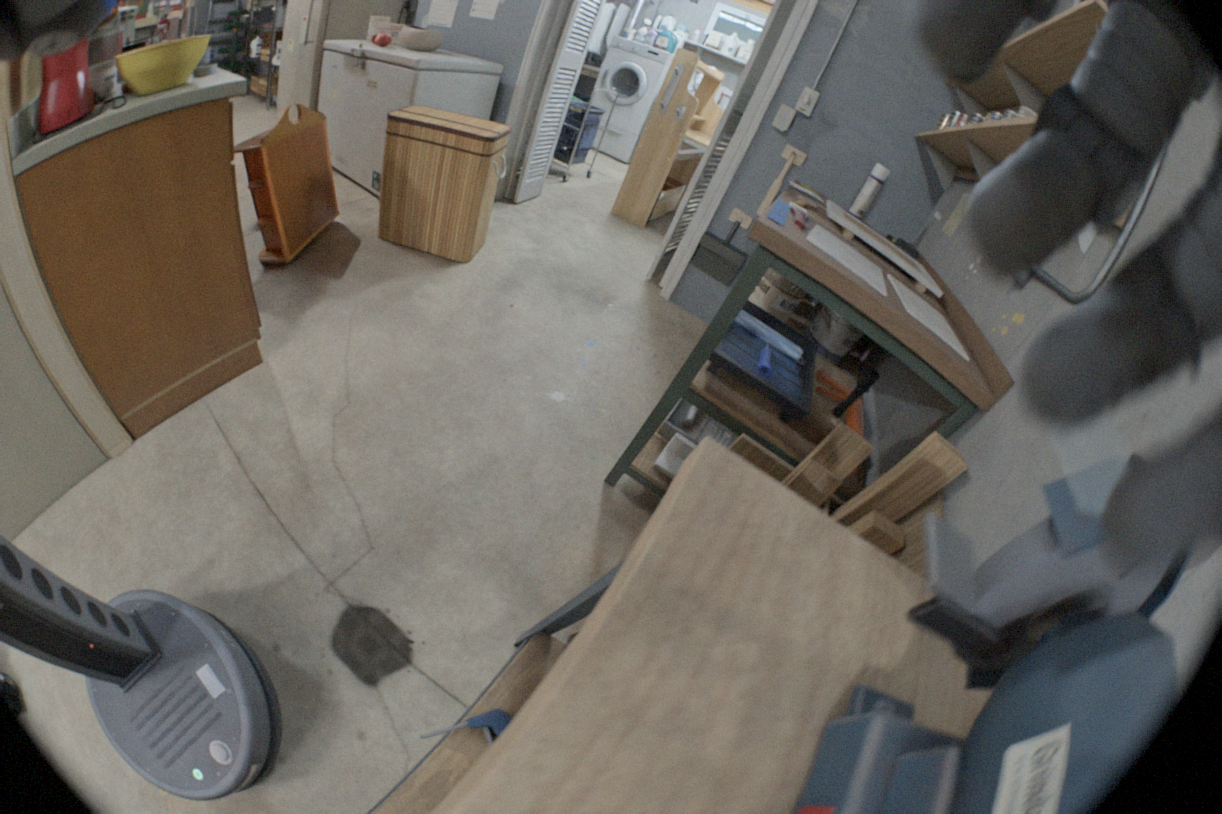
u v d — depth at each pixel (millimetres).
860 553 247
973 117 738
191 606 407
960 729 126
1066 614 75
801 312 1451
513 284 1837
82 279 403
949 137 848
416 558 862
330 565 760
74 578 310
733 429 897
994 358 563
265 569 675
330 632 645
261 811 228
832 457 695
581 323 1781
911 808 54
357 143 1920
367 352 1274
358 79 1695
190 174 573
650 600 188
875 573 235
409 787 357
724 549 224
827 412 1005
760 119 1513
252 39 3109
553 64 1907
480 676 700
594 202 2963
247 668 408
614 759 119
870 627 198
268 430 931
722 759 124
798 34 1236
